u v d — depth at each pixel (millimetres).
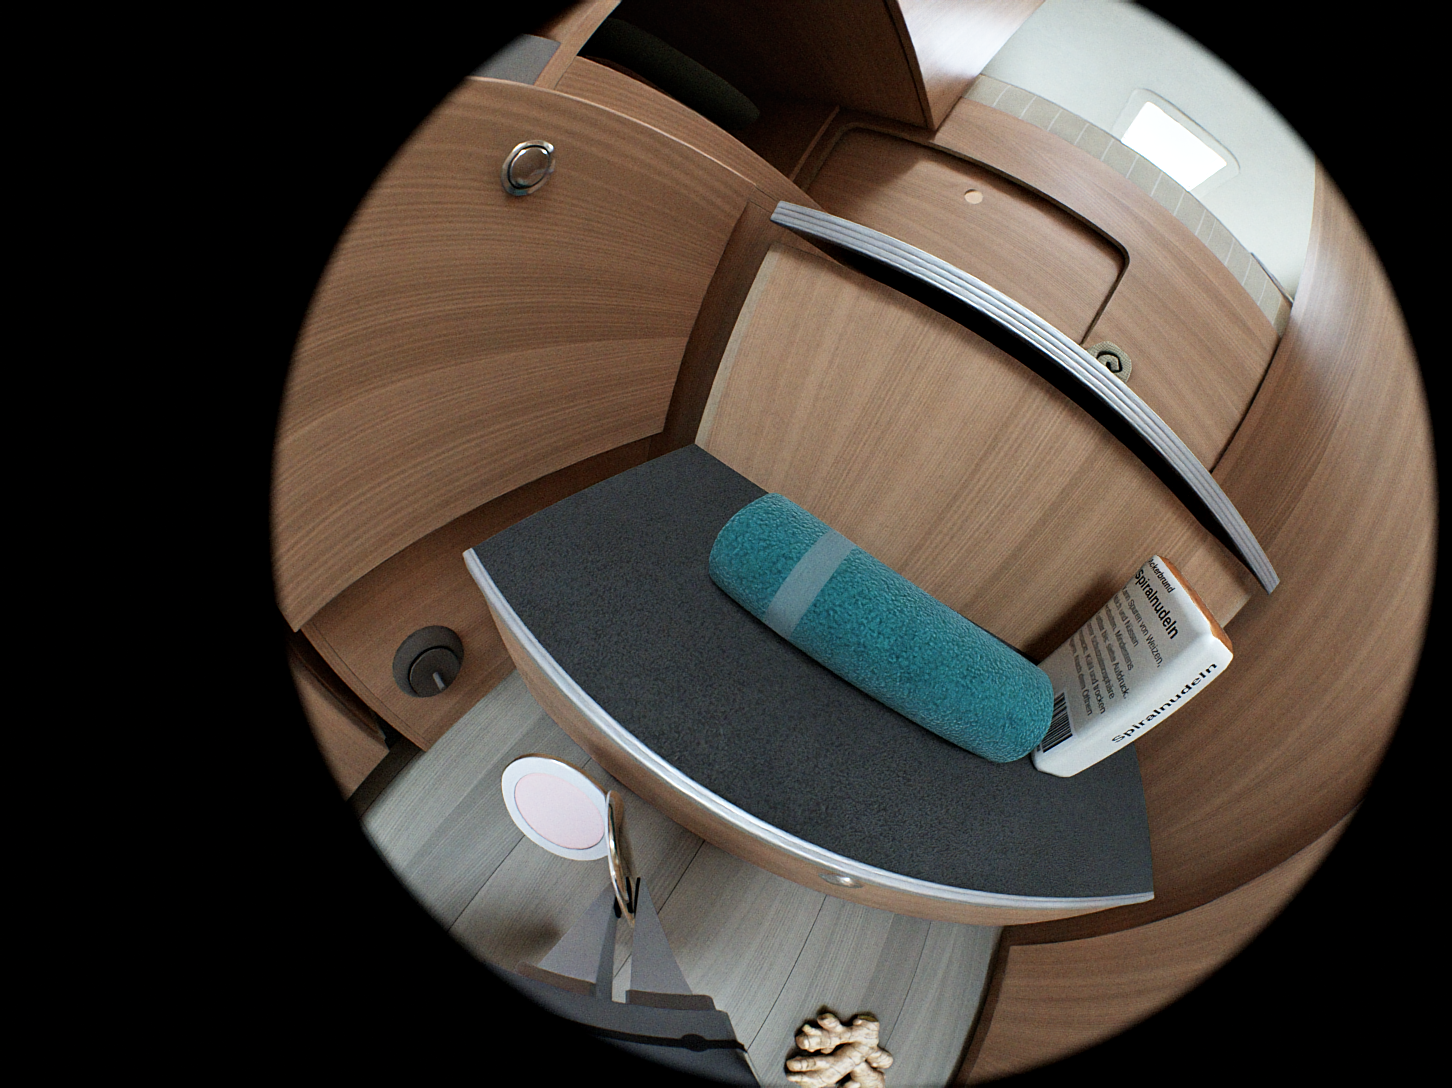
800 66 233
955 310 319
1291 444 240
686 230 203
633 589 212
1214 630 145
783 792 157
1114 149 287
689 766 145
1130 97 354
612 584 205
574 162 86
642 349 254
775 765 168
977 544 336
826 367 312
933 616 209
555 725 262
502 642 243
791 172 427
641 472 304
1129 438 314
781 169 427
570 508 228
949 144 365
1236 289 286
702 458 371
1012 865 151
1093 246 397
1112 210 332
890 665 189
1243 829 91
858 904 246
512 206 75
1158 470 336
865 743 205
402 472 88
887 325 281
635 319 225
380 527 77
